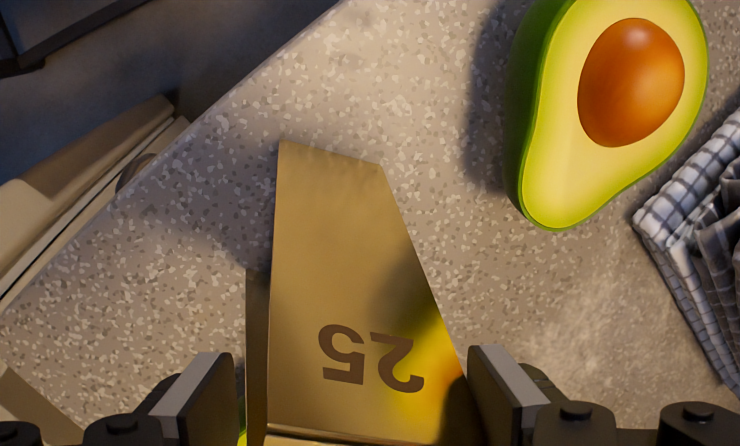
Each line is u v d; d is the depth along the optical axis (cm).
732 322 24.0
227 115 21.7
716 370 31.4
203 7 100.9
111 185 55.6
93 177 53.2
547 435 7.2
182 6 100.0
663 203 25.1
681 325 30.2
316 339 11.6
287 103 22.0
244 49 105.2
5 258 32.9
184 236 22.9
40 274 22.3
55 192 44.0
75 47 98.1
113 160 60.7
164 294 23.6
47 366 23.6
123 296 23.3
